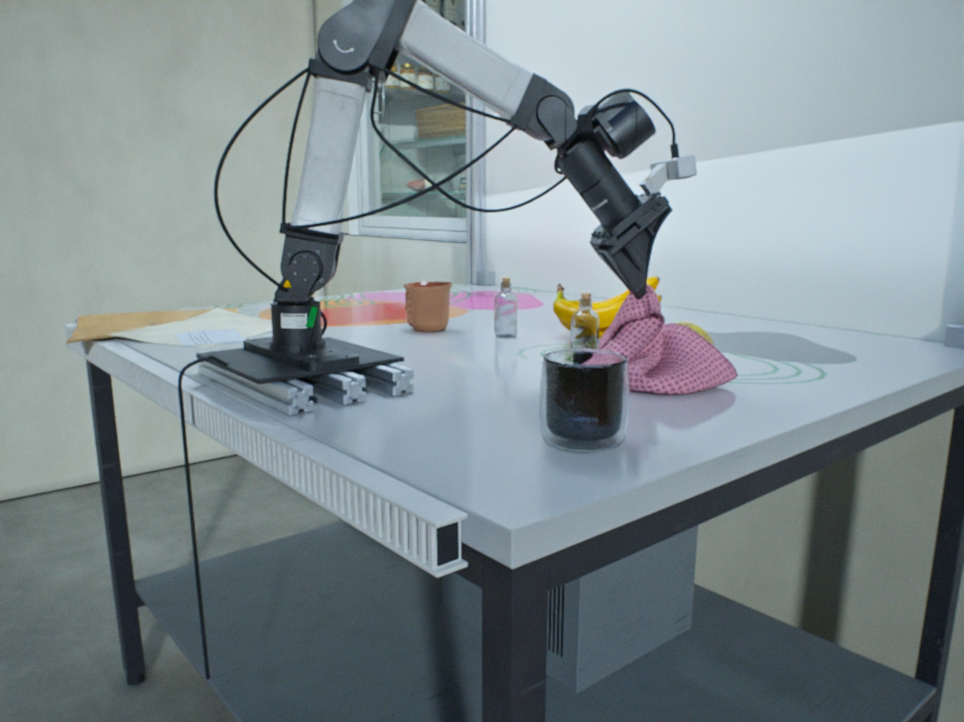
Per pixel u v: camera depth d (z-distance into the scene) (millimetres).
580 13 1786
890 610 1567
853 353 1189
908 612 1537
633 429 795
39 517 2630
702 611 1581
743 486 769
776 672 1370
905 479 1510
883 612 1580
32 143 2636
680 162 941
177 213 2978
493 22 2014
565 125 918
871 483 1567
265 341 1033
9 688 1690
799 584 1730
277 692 1318
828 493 1646
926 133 1256
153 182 2904
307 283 934
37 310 2736
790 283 1482
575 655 1304
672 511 695
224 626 1525
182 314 1518
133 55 2783
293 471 755
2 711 1611
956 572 1275
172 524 2583
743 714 1257
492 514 581
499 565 586
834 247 1405
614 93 901
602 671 1351
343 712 1267
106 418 1582
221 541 2456
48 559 2318
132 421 3007
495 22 2008
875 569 1582
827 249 1416
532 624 598
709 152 1578
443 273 2678
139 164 2862
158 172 2909
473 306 1716
